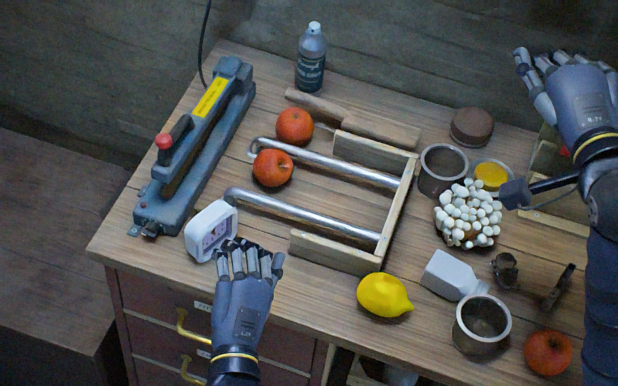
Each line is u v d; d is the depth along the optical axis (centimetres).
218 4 153.0
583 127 86.9
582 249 134.2
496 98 147.4
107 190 180.9
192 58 166.7
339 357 159.4
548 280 130.0
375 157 138.6
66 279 166.9
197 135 129.7
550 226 136.0
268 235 131.0
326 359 131.8
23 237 172.1
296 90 143.0
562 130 88.4
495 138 147.3
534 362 117.6
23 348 169.2
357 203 136.2
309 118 139.4
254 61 154.4
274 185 134.0
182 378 156.4
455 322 120.8
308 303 124.2
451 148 137.1
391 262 129.7
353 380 146.7
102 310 163.3
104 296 165.2
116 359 174.7
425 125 148.0
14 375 183.2
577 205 133.5
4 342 170.0
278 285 125.6
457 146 145.5
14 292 164.4
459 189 130.7
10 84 193.7
